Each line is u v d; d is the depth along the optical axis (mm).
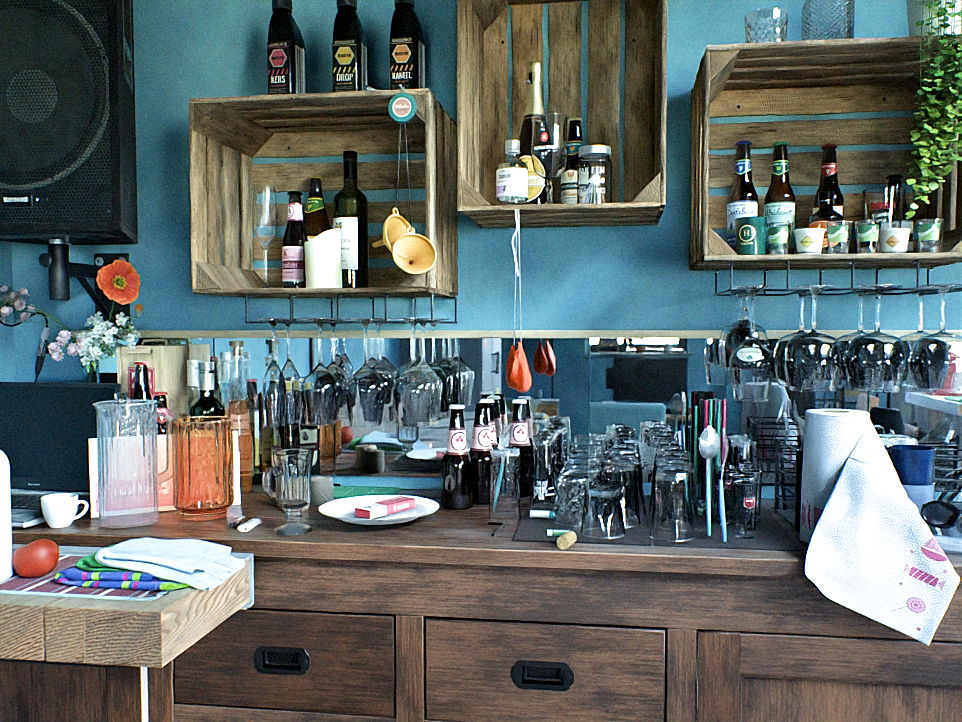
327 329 2058
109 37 1734
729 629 1454
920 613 1376
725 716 1457
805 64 1700
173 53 2079
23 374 2179
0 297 1992
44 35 1756
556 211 1704
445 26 1982
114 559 1327
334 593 1552
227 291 1775
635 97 1920
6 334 2148
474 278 2001
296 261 1862
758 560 1421
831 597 1391
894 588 1384
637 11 1910
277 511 1787
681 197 1925
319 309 2058
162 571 1307
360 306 2043
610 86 1927
